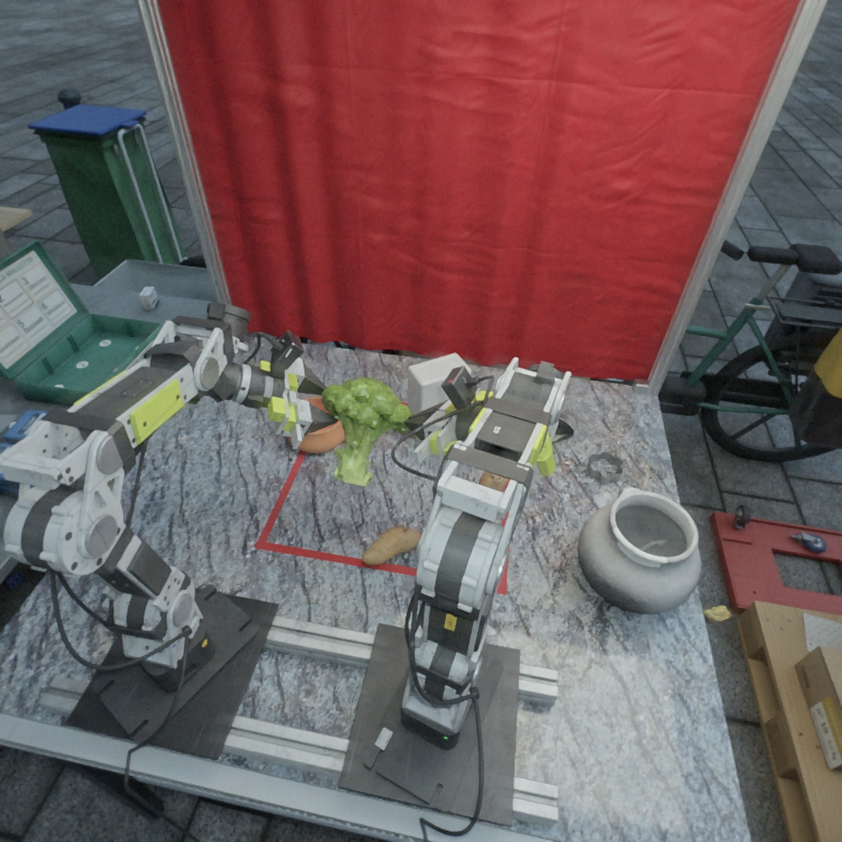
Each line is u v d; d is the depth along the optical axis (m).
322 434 1.158
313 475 1.154
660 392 2.224
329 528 1.057
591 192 1.111
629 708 0.829
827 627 1.669
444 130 1.082
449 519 0.510
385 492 1.124
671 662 0.881
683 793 0.750
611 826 0.721
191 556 1.005
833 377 1.777
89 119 2.716
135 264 2.643
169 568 0.686
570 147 1.056
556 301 1.293
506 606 0.946
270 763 0.766
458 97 1.039
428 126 1.081
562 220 1.156
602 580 0.880
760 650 1.681
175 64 1.090
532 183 1.129
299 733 0.758
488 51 0.989
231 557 1.006
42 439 0.536
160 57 1.045
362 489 1.129
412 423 0.818
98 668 0.620
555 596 0.961
